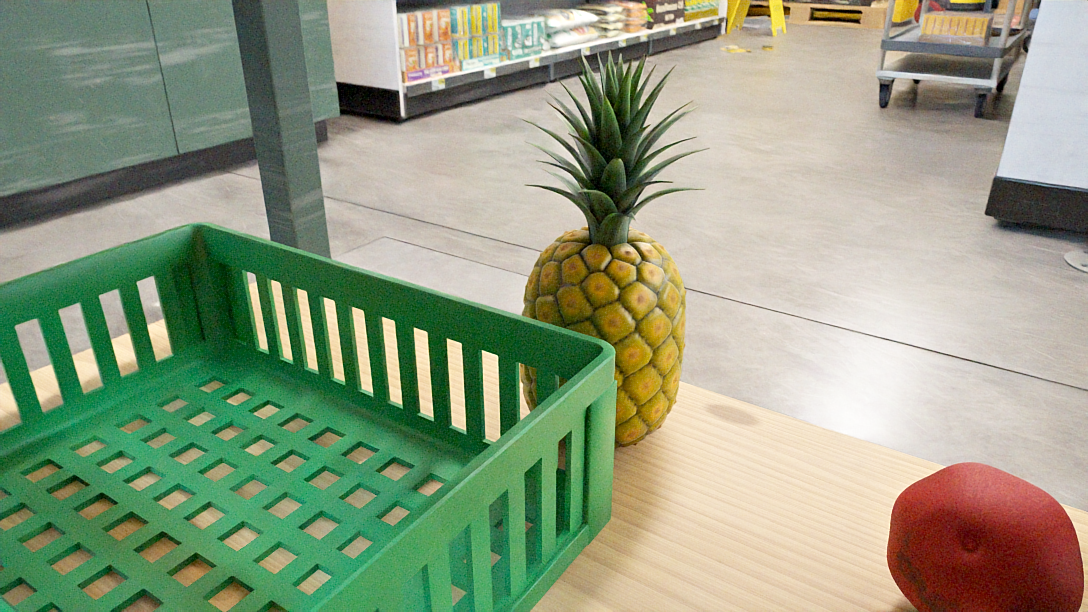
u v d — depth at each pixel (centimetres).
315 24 247.9
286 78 76.4
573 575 46.2
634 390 52.1
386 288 54.3
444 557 35.3
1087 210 179.5
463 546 47.7
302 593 44.4
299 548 47.6
